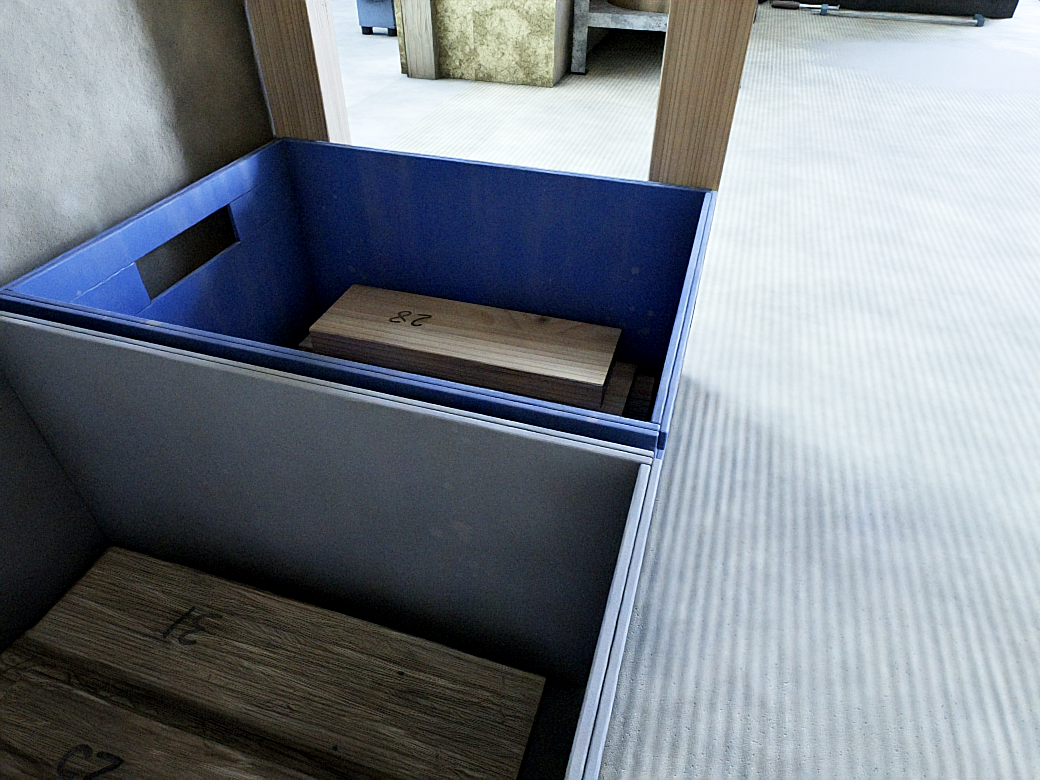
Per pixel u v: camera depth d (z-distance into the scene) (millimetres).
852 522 544
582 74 1664
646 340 625
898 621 474
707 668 444
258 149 592
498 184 574
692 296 398
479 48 1568
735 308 803
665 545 524
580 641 391
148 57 494
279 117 618
